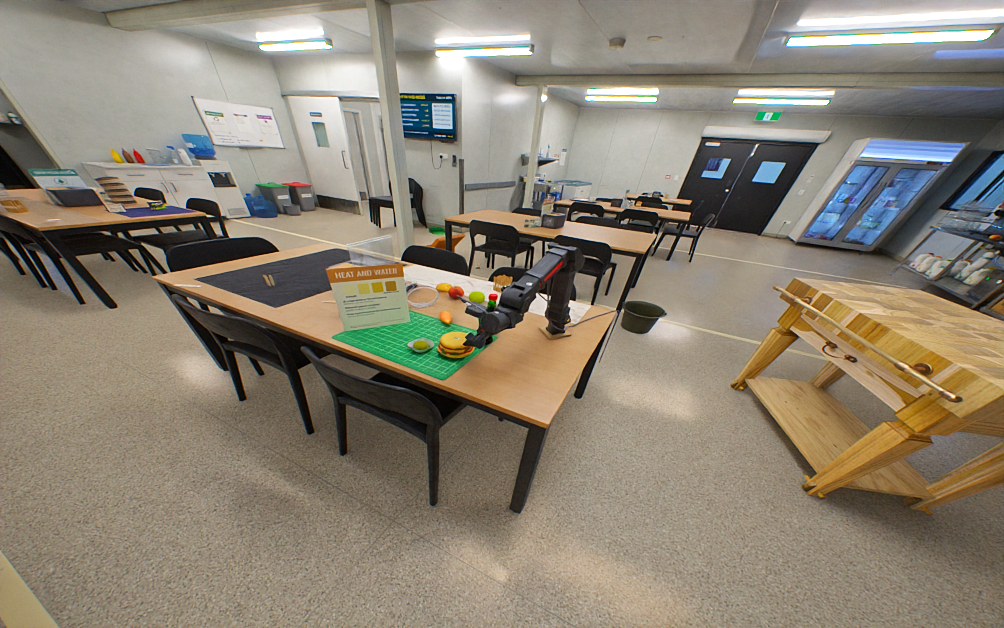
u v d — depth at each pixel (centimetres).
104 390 156.8
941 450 162.3
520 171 586.4
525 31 295.2
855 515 127.2
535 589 97.8
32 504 108.6
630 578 102.2
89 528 103.5
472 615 91.2
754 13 227.2
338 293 99.7
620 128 688.6
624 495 127.6
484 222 274.4
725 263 459.6
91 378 163.3
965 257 437.6
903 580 107.6
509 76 452.8
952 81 312.1
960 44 248.9
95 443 130.8
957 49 258.1
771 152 614.4
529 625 90.2
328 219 522.6
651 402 178.7
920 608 100.8
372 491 121.4
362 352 99.3
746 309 310.7
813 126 567.4
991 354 97.1
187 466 124.9
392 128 275.9
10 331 193.3
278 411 153.0
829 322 124.7
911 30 228.7
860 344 117.9
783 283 394.6
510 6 247.6
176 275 140.2
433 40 341.3
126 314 220.0
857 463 115.5
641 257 244.8
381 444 140.6
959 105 427.7
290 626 86.4
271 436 140.1
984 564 114.1
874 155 507.5
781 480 139.3
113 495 113.2
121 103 373.8
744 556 110.6
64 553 97.1
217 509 111.6
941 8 201.4
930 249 502.4
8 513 105.7
